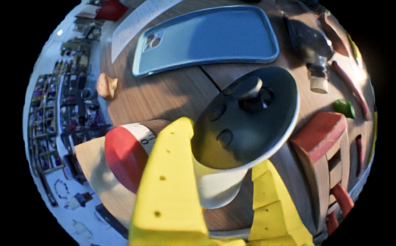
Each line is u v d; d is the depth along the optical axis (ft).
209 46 0.256
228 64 0.258
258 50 0.212
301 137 0.181
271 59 0.186
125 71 0.415
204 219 0.393
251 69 0.239
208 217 0.379
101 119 5.061
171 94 0.335
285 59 0.195
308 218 0.175
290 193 0.234
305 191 0.207
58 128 3.473
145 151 0.185
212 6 0.218
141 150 0.179
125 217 0.656
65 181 2.367
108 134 0.192
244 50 0.226
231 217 0.334
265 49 0.204
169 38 0.293
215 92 0.285
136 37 0.366
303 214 0.197
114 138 0.178
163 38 0.301
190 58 0.282
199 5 0.231
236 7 0.171
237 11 0.191
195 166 0.172
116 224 2.809
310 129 0.168
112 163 0.192
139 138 0.194
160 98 0.353
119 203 0.725
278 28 0.169
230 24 0.216
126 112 0.442
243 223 0.318
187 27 0.263
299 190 0.219
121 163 0.168
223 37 0.236
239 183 0.187
